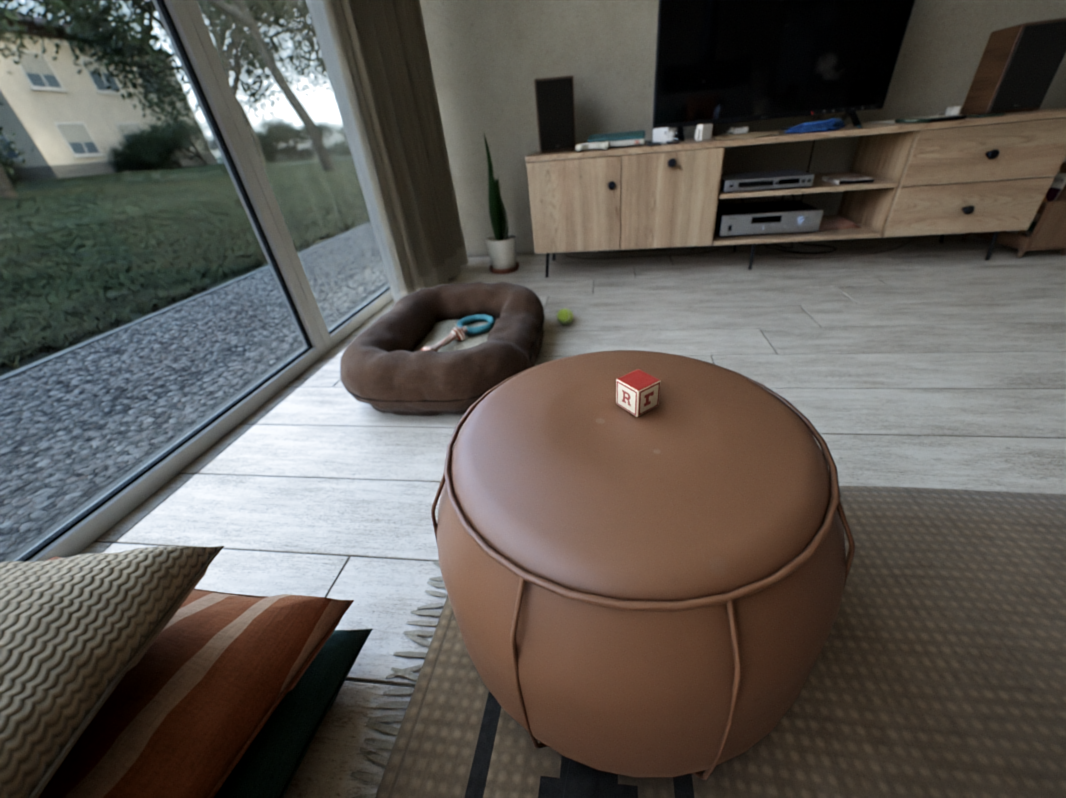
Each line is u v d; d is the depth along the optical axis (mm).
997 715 535
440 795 508
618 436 454
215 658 438
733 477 392
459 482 431
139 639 386
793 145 2177
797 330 1482
